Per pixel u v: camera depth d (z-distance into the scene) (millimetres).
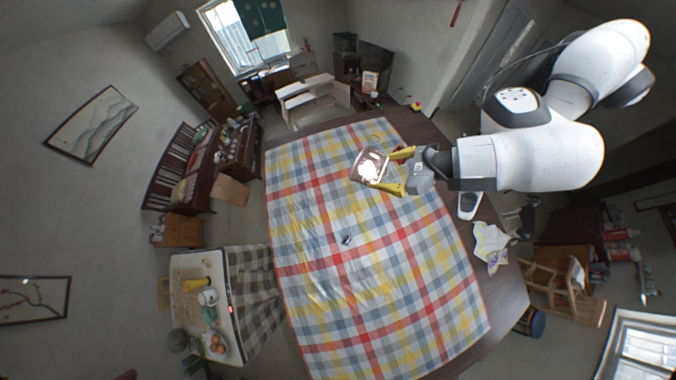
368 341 286
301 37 1668
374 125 761
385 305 351
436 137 687
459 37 420
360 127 761
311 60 2143
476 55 937
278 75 1851
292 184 623
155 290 486
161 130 1005
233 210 1442
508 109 78
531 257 617
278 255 474
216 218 1403
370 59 1291
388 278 400
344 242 450
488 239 358
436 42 586
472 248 386
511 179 80
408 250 439
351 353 266
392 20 802
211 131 1651
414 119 772
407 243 452
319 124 807
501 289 257
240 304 481
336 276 425
